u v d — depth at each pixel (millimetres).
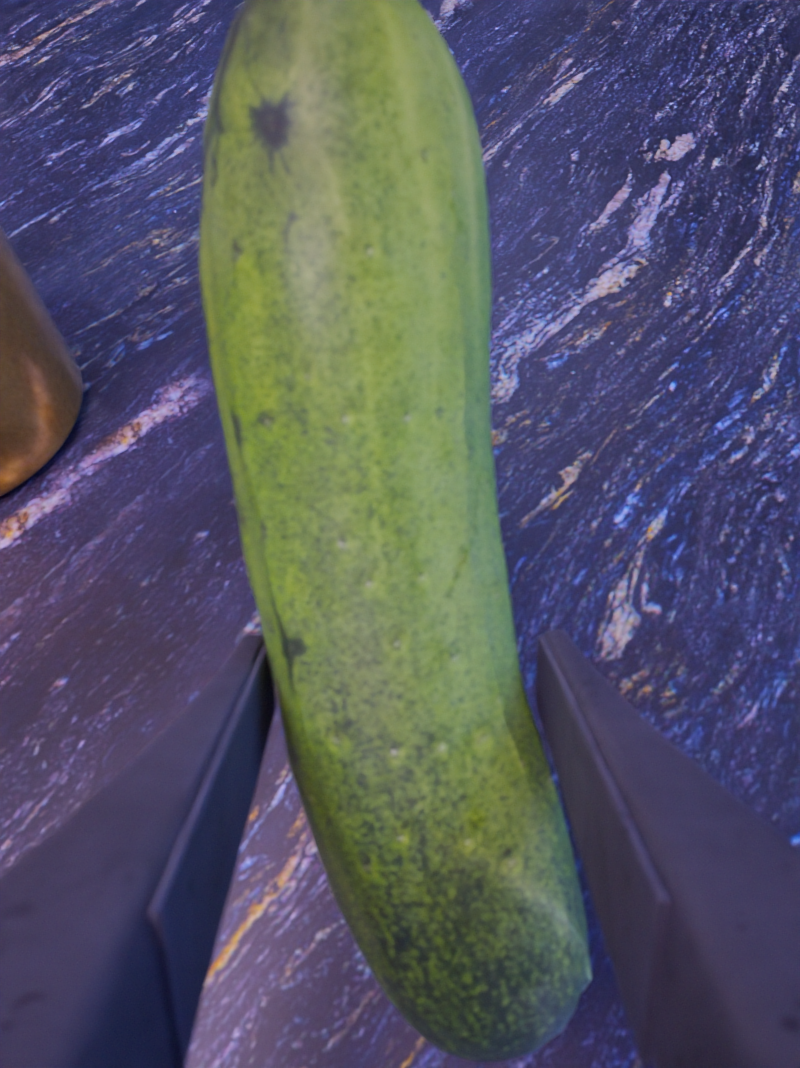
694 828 76
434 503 107
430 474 106
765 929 63
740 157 305
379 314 100
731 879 69
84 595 208
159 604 206
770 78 335
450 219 106
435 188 104
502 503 220
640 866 74
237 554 214
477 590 112
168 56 358
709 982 61
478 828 106
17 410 211
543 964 109
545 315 261
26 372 210
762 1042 54
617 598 204
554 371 247
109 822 79
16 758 185
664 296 264
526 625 200
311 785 111
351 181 99
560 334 256
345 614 105
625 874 78
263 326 102
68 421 233
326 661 106
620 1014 154
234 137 104
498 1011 107
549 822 115
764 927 64
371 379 101
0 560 214
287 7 101
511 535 215
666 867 72
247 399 106
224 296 106
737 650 195
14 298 201
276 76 100
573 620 200
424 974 106
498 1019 107
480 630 111
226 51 107
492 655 112
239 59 104
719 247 277
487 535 115
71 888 69
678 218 286
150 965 68
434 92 106
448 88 108
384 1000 157
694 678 191
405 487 104
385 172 100
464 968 106
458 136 108
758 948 61
